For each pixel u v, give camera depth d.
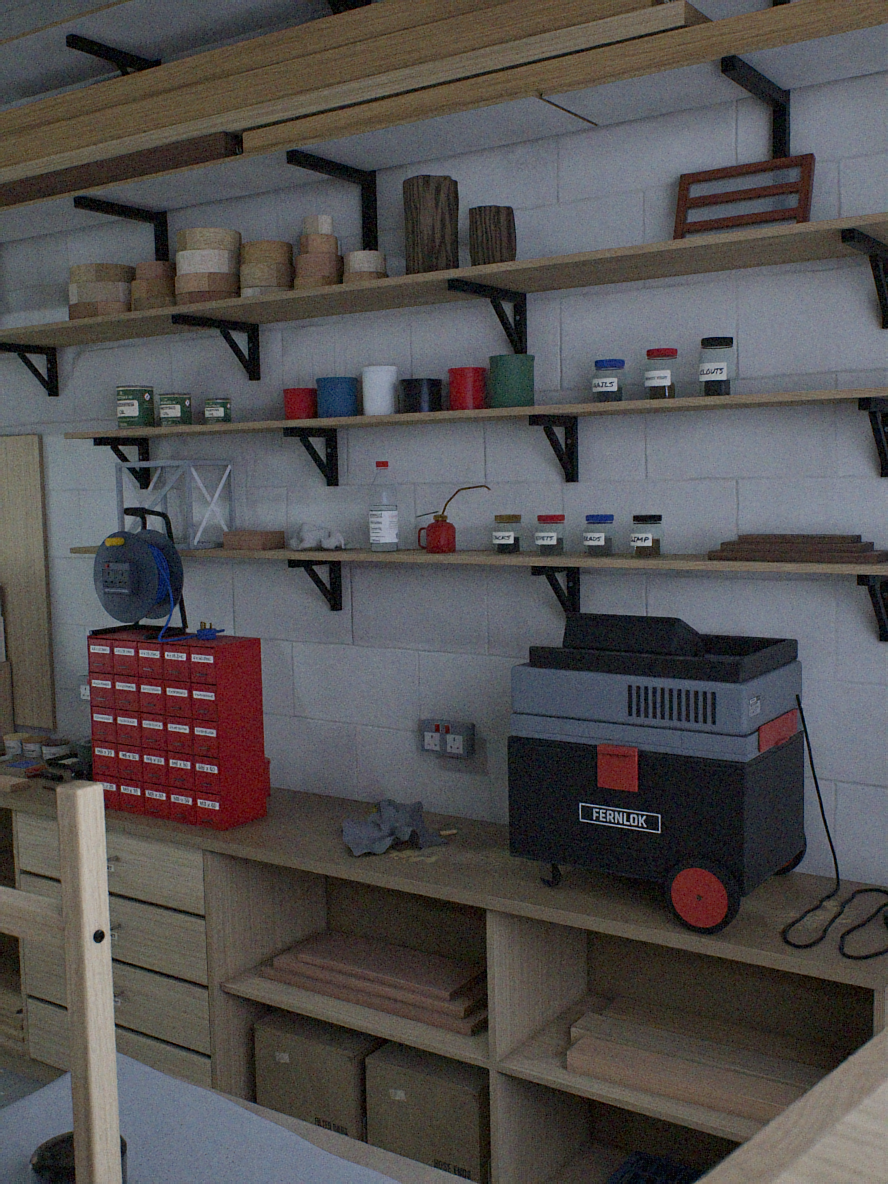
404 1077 2.998
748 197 2.675
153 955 3.352
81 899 0.888
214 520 3.742
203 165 3.189
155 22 3.365
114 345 3.920
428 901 3.402
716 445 2.838
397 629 3.392
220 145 3.177
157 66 3.692
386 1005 3.046
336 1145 1.711
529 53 2.680
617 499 2.989
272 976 3.258
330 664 3.536
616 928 2.533
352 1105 3.099
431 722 3.298
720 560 2.676
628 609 2.997
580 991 3.110
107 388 3.955
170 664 3.302
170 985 3.324
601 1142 3.158
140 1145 1.717
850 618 2.701
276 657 3.650
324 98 2.998
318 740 3.586
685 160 2.821
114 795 3.473
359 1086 3.112
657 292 2.886
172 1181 1.627
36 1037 3.673
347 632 3.491
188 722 3.282
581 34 2.608
